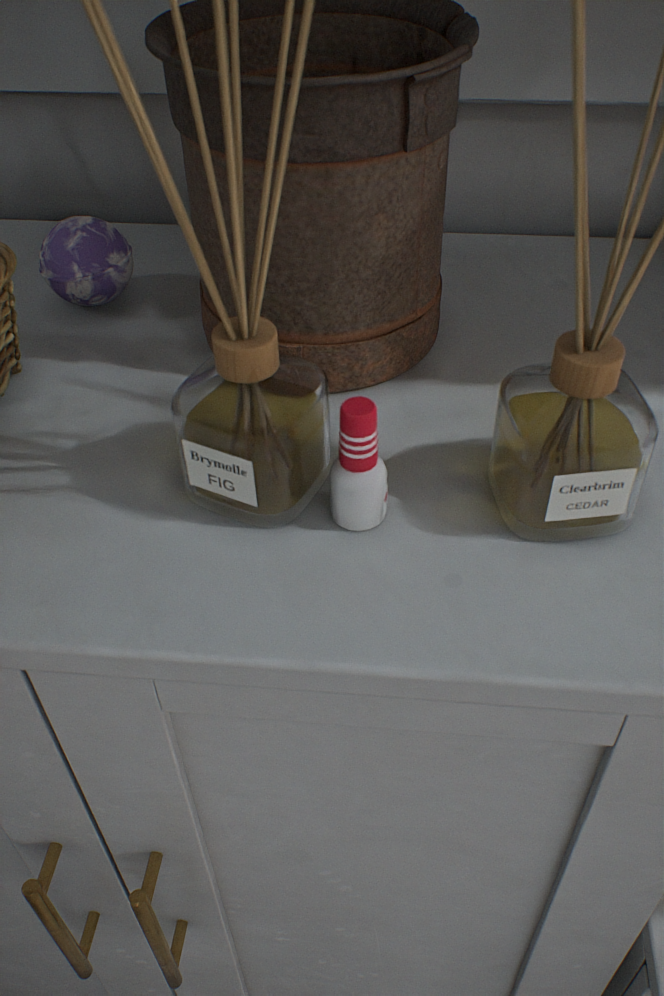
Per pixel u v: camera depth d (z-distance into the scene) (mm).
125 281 582
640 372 532
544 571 415
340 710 454
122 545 432
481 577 413
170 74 433
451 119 442
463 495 454
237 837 593
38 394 525
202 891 646
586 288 368
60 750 520
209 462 420
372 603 402
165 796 543
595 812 503
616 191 658
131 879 643
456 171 659
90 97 648
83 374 540
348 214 444
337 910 667
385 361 516
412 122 419
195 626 394
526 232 688
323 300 477
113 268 565
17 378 538
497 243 656
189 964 768
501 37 558
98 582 414
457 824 548
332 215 443
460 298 599
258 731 492
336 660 379
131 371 541
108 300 587
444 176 475
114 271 568
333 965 756
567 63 565
